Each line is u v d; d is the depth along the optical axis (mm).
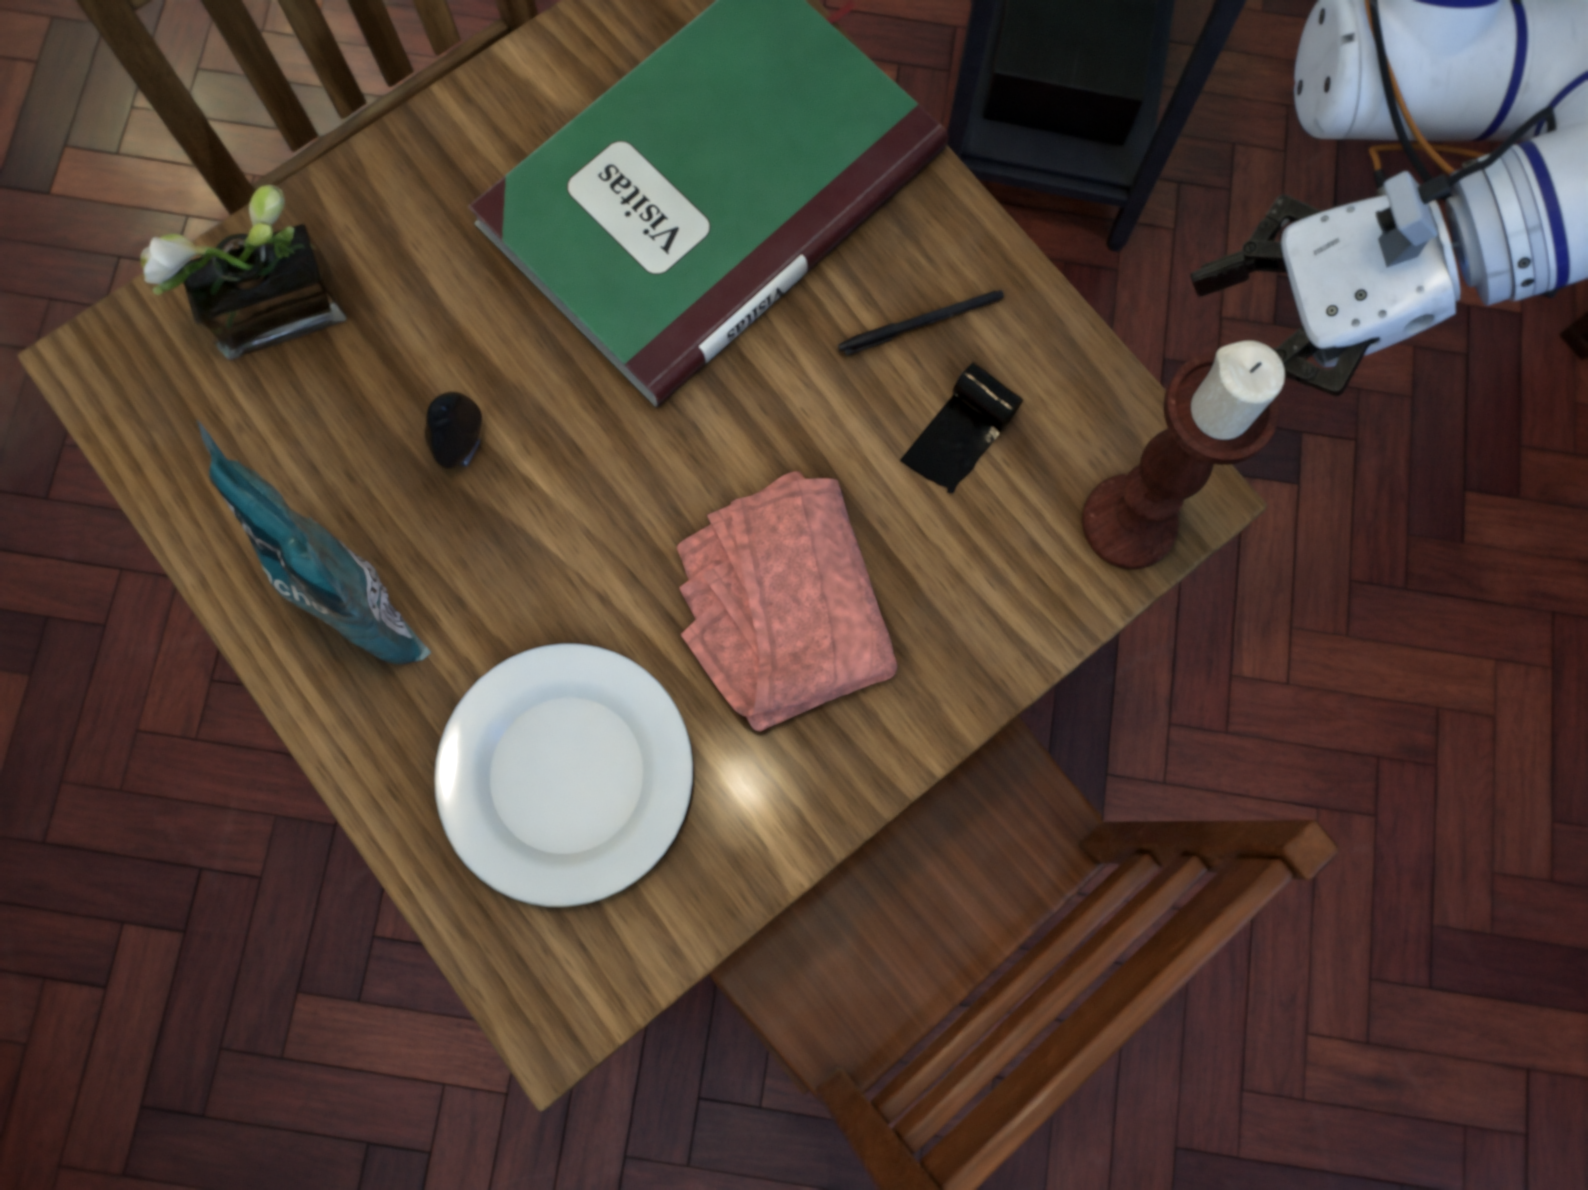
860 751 1024
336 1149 1629
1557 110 929
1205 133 2019
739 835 1005
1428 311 942
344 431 1074
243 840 1717
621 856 984
